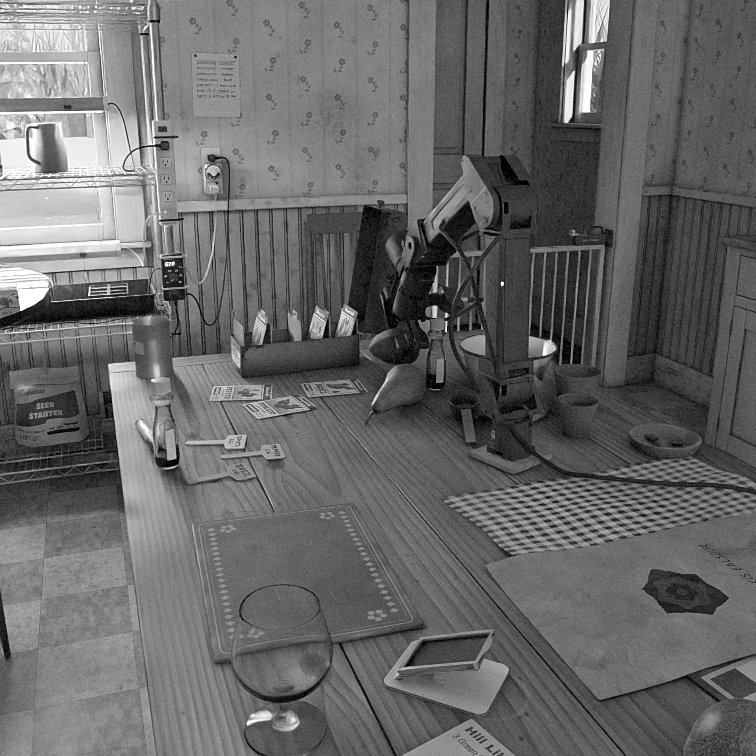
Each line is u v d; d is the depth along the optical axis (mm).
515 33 4609
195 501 1116
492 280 1187
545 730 700
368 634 825
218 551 979
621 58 3497
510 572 934
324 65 3045
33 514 2665
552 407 1470
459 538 1020
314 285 3190
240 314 3213
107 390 3126
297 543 998
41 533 2545
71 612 2142
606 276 3781
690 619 851
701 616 856
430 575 939
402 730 701
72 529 2572
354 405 1480
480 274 4943
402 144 3235
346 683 760
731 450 2864
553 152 4644
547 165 4720
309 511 1078
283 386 1581
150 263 3050
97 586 2262
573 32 4395
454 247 1237
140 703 1810
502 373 1194
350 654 801
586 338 3993
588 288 3766
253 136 3037
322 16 2990
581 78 4442
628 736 691
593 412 1320
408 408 1465
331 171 3173
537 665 784
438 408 1465
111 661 1950
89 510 2696
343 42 3043
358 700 737
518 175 1176
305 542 1000
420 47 3125
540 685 756
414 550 993
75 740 1697
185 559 971
